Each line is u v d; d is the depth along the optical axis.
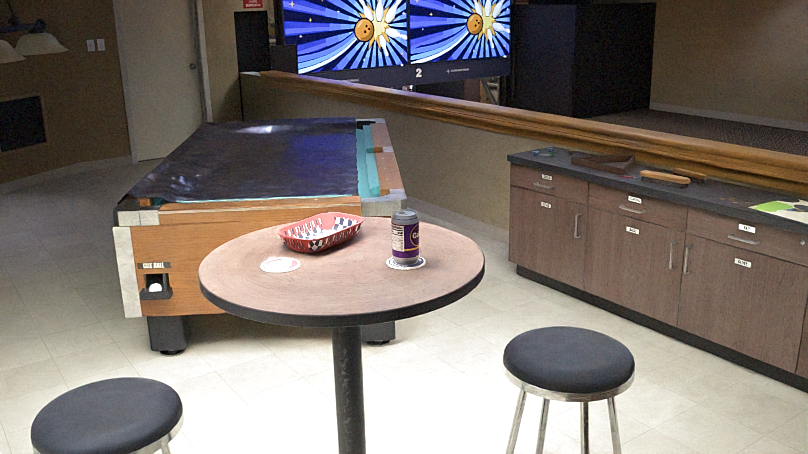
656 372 3.397
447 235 2.007
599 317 3.984
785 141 8.338
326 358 3.612
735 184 3.588
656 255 3.629
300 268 1.792
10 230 5.745
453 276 1.719
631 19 10.084
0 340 3.865
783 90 9.043
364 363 3.555
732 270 3.298
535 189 4.241
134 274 3.406
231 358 3.631
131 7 7.651
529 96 10.419
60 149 7.394
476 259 1.824
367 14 8.919
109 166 7.803
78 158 7.609
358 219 2.032
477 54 10.010
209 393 3.313
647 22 10.286
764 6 9.035
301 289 1.665
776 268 3.121
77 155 7.594
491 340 3.756
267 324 3.999
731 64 9.547
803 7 8.645
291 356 3.639
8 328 4.007
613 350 1.996
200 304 3.475
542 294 4.304
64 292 4.493
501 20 10.111
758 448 2.807
